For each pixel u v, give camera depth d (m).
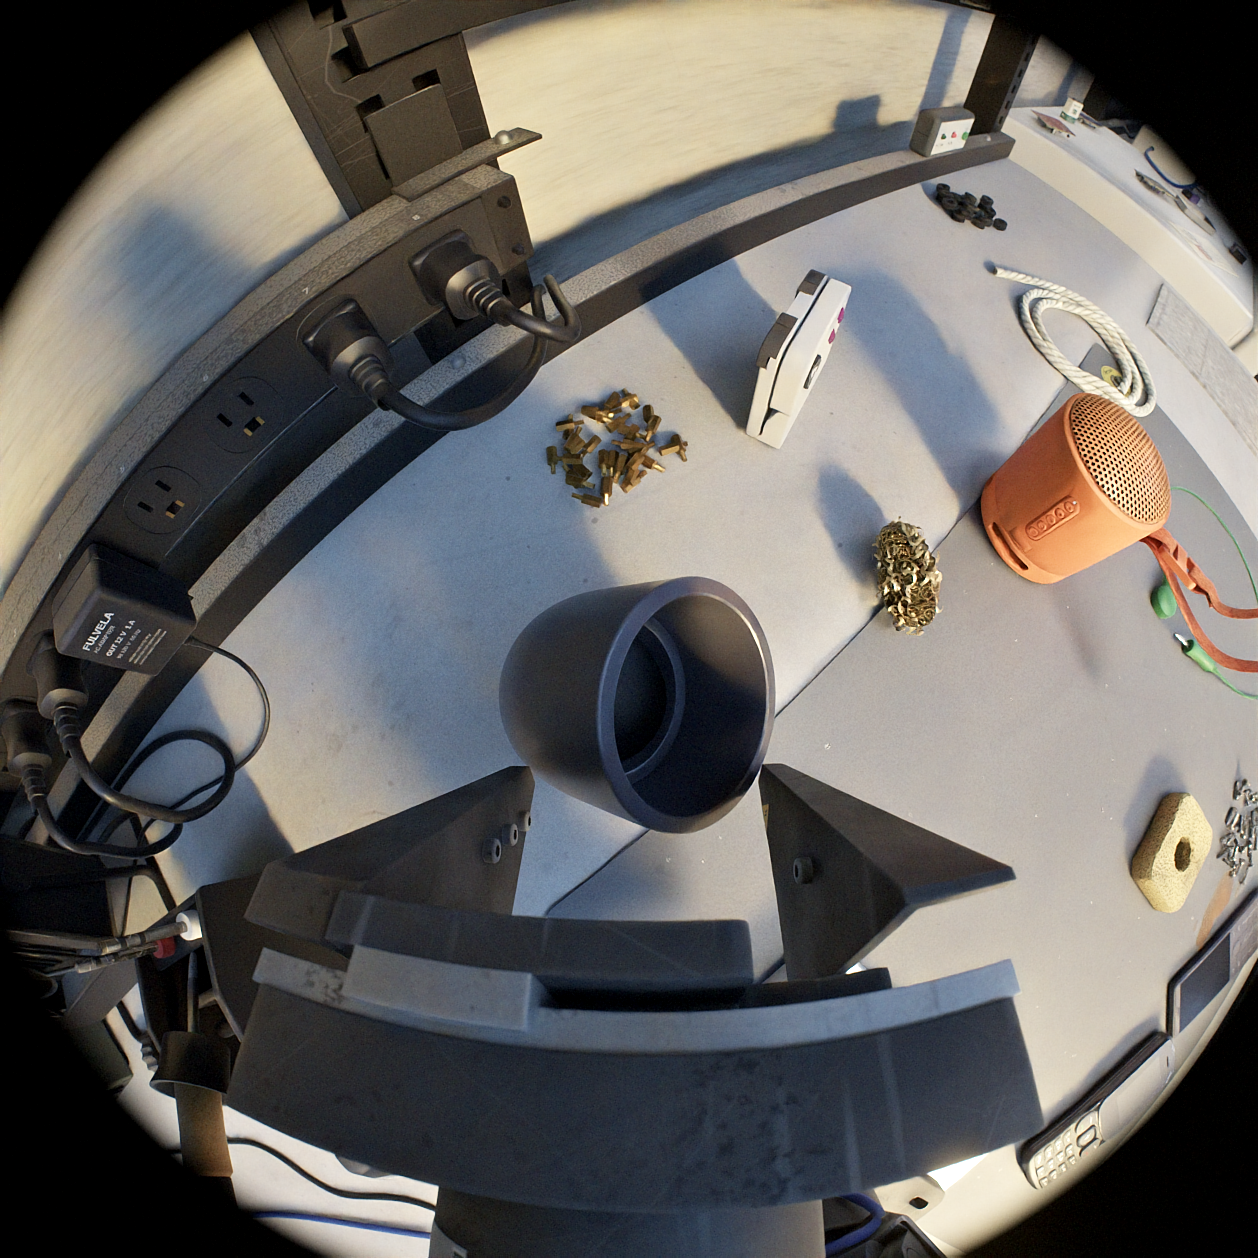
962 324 0.284
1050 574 0.212
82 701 0.134
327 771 0.228
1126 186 0.323
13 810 0.266
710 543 0.248
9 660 0.110
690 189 0.397
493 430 0.274
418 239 0.148
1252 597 0.215
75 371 0.160
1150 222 0.309
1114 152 0.364
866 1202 0.096
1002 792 0.205
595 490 0.259
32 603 0.115
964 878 0.054
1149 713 0.206
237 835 0.220
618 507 0.256
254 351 0.136
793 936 0.102
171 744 0.236
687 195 0.403
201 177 0.143
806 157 0.431
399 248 0.146
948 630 0.228
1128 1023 0.154
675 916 0.202
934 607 0.204
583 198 0.342
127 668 0.150
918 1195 0.125
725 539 0.248
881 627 0.231
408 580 0.253
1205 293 0.304
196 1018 0.119
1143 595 0.224
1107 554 0.178
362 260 0.140
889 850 0.068
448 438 0.275
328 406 0.348
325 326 0.145
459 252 0.152
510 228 0.170
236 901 0.158
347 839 0.074
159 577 0.160
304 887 0.055
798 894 0.101
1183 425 0.259
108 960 0.102
